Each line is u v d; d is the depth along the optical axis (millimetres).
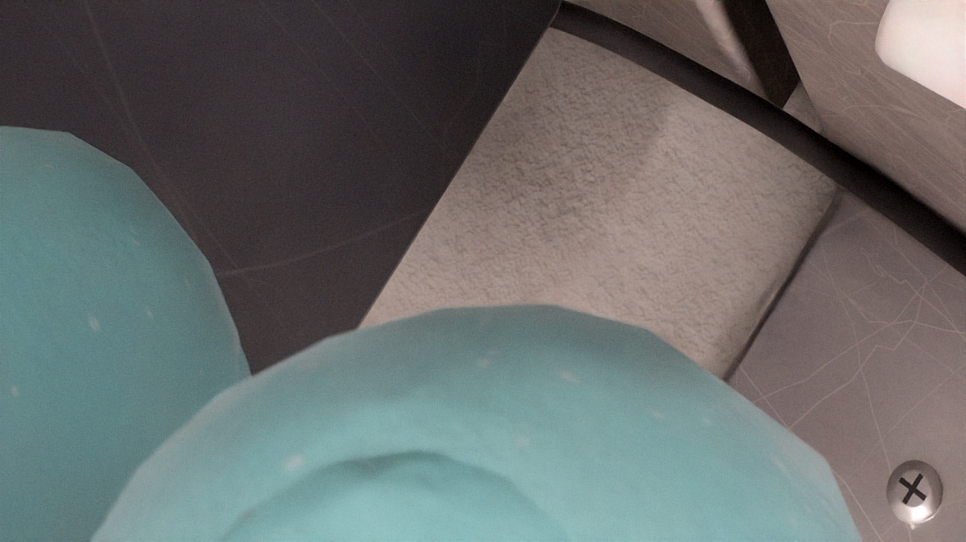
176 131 351
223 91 356
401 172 415
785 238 489
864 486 441
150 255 73
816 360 453
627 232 505
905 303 450
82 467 68
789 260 487
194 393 73
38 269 69
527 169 521
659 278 499
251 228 382
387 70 393
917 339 446
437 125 417
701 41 446
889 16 291
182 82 346
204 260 78
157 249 74
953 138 367
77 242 71
